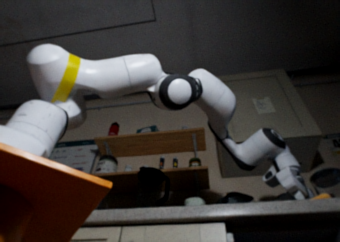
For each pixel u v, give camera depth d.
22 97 2.464
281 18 1.852
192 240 0.644
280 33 1.930
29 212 0.424
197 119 1.885
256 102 1.452
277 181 0.862
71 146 1.878
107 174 1.368
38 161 0.346
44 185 0.385
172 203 1.395
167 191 1.122
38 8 1.864
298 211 0.629
